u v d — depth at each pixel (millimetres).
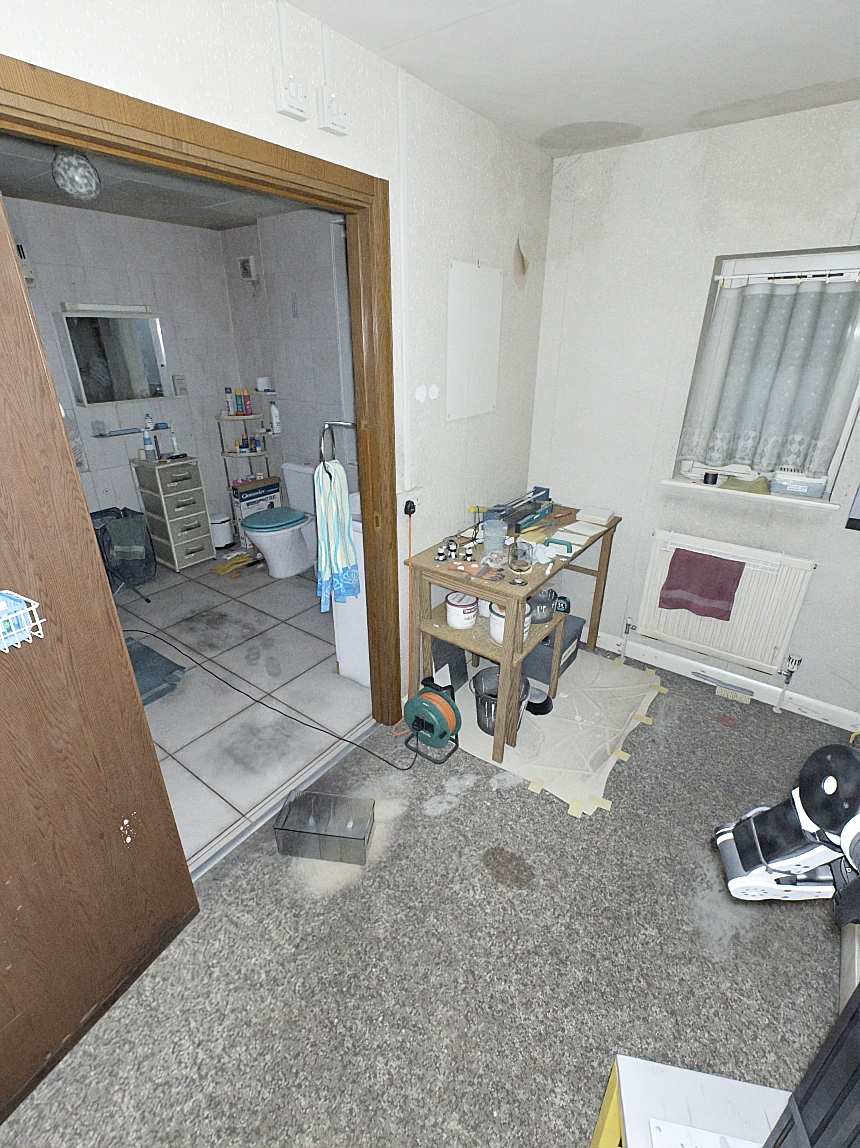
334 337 3468
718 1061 1305
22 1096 1225
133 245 3525
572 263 2452
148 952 1483
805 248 1956
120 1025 1374
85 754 1197
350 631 2600
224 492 4541
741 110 1843
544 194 2363
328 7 1260
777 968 1497
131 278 3564
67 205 3160
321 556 2112
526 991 1444
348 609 2551
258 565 4066
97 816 1255
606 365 2511
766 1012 1400
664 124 1966
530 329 2564
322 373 3641
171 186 2755
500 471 2677
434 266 1889
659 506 2580
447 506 2356
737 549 2378
